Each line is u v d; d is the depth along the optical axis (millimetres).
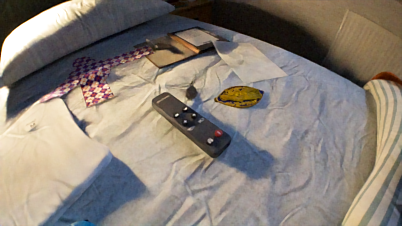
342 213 199
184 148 268
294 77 415
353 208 146
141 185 225
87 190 213
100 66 407
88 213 193
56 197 186
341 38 904
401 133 169
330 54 1017
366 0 696
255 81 390
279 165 254
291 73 427
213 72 407
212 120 308
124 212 200
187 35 519
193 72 404
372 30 731
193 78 361
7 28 453
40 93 343
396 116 201
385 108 258
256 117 317
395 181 140
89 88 351
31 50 337
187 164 250
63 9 420
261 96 350
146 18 562
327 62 1063
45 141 240
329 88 398
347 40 883
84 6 435
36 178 197
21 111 302
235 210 209
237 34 577
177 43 494
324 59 1077
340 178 237
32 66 353
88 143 240
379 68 822
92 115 303
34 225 156
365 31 765
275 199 219
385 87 318
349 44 890
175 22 634
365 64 882
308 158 262
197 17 986
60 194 189
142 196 215
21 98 331
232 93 349
